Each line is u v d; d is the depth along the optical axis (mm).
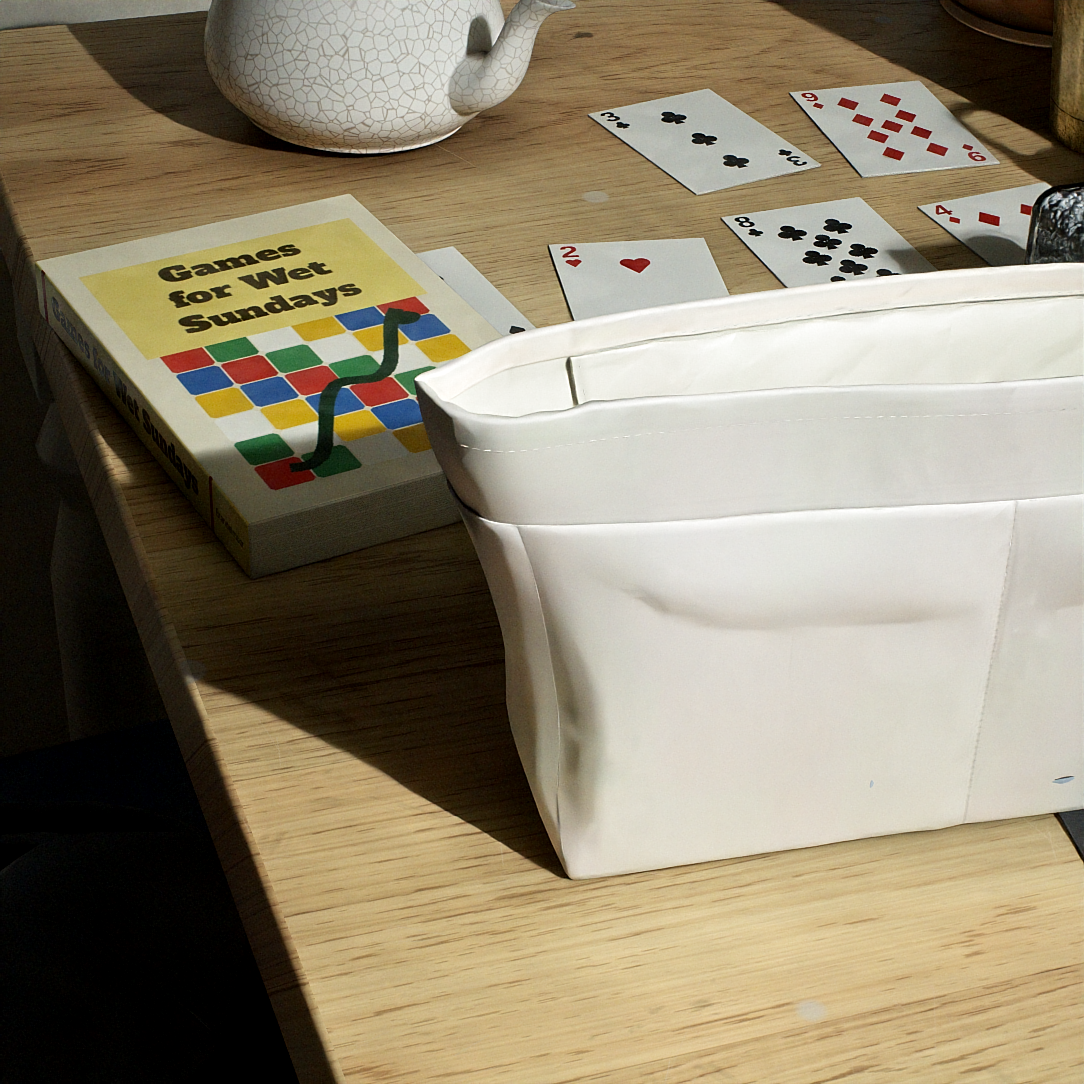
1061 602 680
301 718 760
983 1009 666
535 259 1009
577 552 648
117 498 859
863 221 1043
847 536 656
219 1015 1029
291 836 716
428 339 907
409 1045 649
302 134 1062
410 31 1040
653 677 667
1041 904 701
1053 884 708
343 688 773
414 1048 649
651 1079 642
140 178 1059
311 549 824
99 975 981
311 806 727
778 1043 654
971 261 1018
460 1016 659
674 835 701
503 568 657
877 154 1097
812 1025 659
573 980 671
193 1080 1054
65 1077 932
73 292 930
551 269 1002
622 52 1183
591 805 689
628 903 696
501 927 687
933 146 1105
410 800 730
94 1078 941
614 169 1079
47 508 1508
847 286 685
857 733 693
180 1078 987
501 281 993
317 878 701
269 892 697
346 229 976
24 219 1025
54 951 973
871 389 638
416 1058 646
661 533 648
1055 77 1105
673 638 662
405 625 801
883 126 1121
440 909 692
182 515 849
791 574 657
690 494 646
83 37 1180
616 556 649
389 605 810
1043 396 644
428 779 738
